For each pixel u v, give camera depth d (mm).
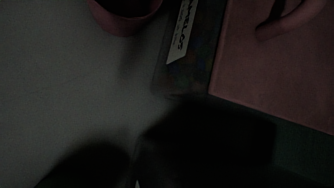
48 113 149
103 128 171
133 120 185
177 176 194
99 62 168
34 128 145
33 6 143
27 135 143
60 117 153
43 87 147
